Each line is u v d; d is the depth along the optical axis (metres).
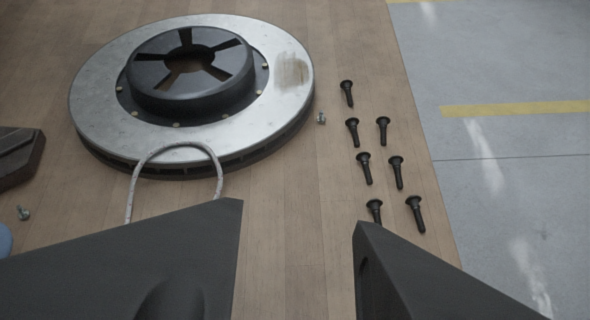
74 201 0.605
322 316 0.497
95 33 0.855
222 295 0.069
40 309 0.057
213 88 0.648
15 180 0.615
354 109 0.706
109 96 0.691
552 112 2.042
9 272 0.063
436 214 0.578
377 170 0.627
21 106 0.728
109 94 0.694
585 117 2.017
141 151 0.617
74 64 0.795
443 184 1.798
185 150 0.616
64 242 0.074
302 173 0.626
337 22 0.859
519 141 1.935
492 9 2.585
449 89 2.158
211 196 0.605
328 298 0.510
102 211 0.593
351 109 0.706
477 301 0.084
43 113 0.717
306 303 0.507
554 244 1.616
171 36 0.733
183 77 0.666
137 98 0.671
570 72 2.216
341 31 0.840
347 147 0.655
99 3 0.923
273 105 0.669
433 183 0.610
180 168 0.608
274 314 0.500
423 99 2.117
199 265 0.076
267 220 0.578
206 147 0.608
